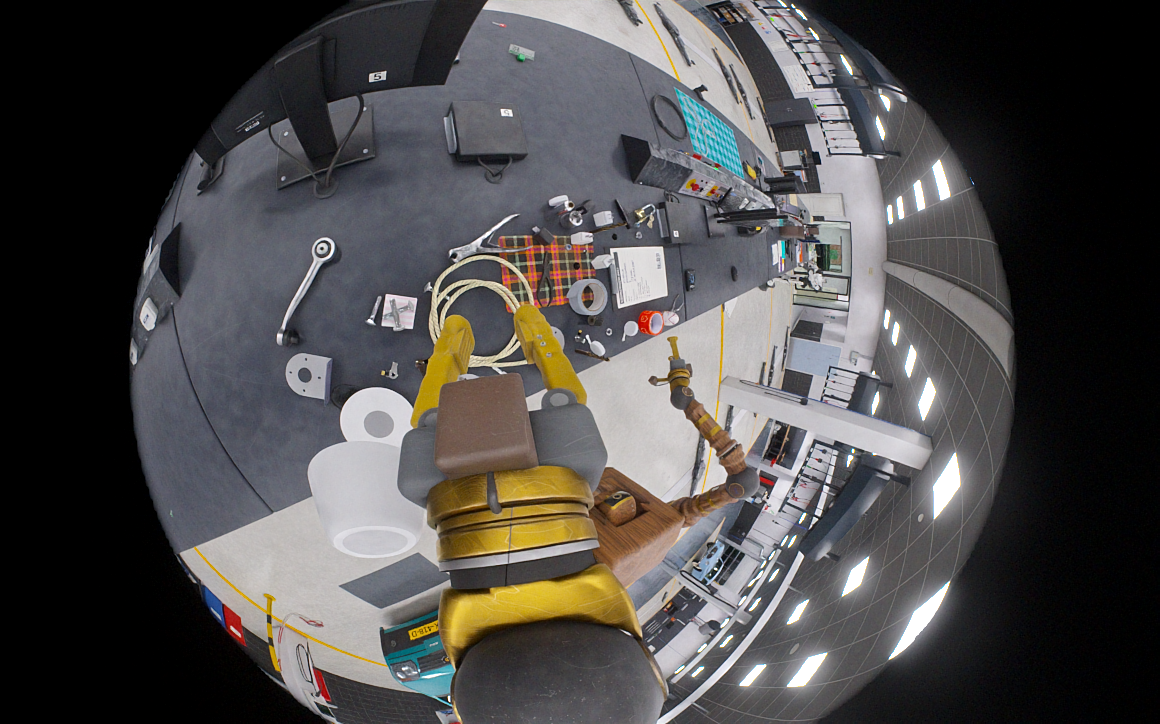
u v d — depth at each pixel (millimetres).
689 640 8326
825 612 1512
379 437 482
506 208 547
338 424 429
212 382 198
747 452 7732
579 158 611
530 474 76
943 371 1111
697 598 10851
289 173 212
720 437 566
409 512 251
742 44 2736
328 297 370
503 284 598
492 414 78
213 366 198
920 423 1587
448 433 72
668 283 977
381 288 437
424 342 523
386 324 414
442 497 70
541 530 66
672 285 996
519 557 58
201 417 169
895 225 2682
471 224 512
